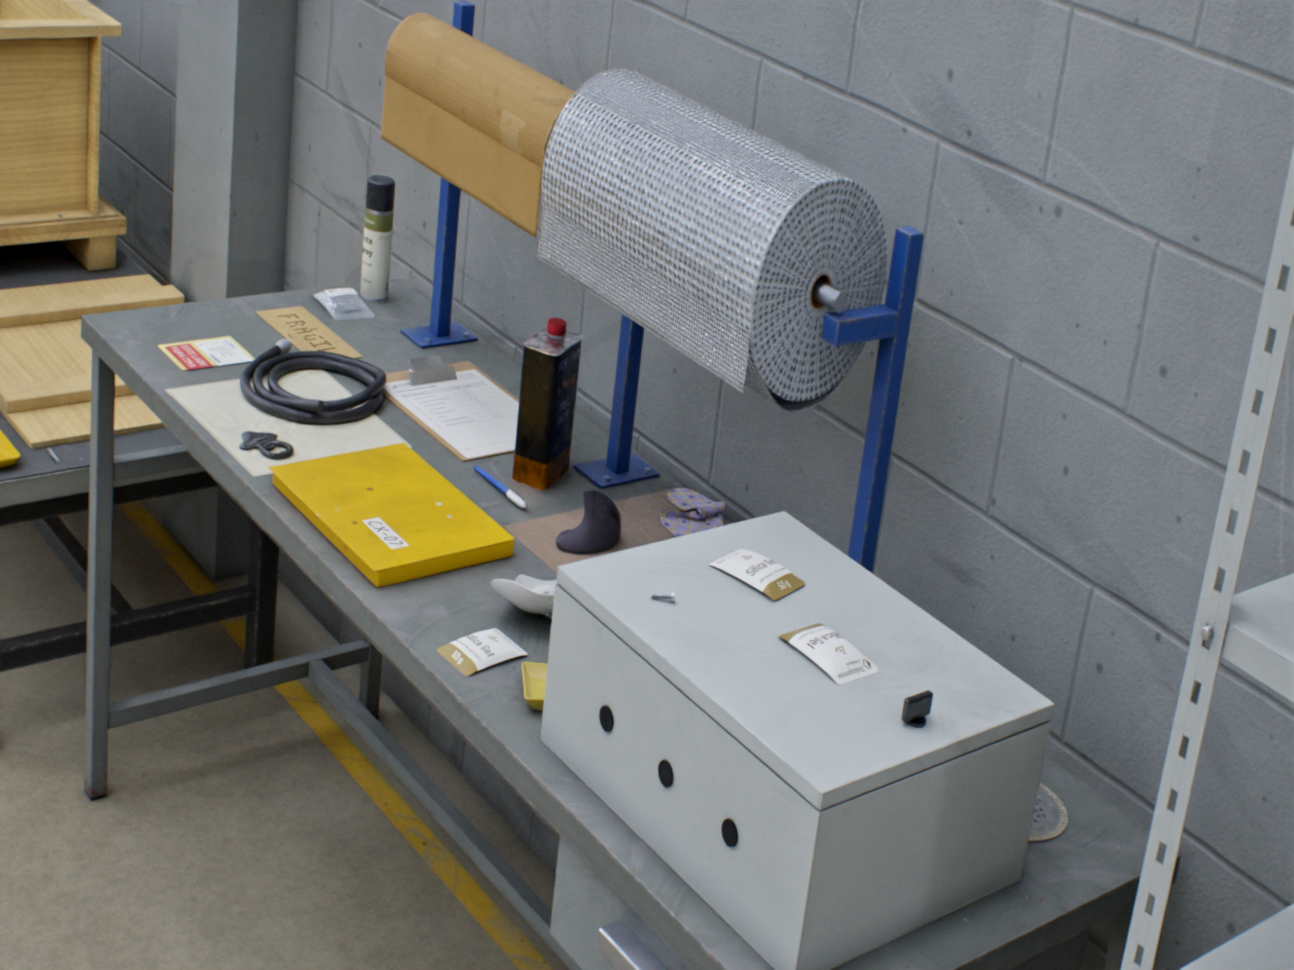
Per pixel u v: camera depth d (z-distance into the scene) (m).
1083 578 2.540
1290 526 2.274
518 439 3.022
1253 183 2.265
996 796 2.195
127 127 4.937
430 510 2.844
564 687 2.335
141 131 4.867
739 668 2.170
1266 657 1.768
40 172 4.398
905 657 2.258
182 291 4.412
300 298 3.601
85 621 3.799
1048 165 2.513
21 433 3.660
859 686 2.179
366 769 3.864
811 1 2.841
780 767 2.020
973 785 2.156
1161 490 2.422
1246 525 1.767
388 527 2.773
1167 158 2.360
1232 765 2.378
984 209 2.611
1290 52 2.206
